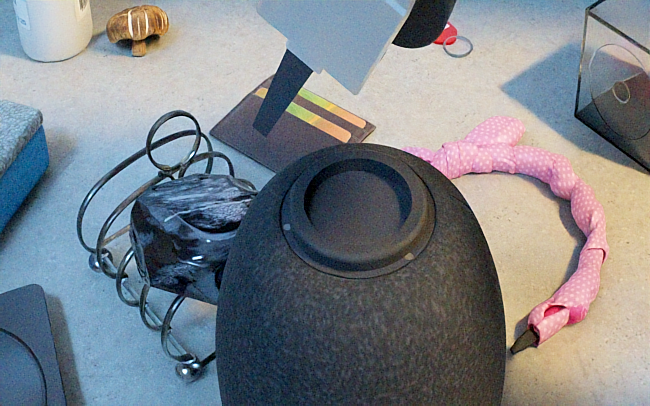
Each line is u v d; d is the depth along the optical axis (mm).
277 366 515
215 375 673
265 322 517
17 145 760
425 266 515
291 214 532
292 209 533
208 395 663
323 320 504
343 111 838
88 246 721
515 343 670
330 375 504
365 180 556
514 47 894
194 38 915
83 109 854
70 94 868
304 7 451
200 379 671
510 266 728
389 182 554
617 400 652
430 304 509
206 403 659
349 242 526
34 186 791
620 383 660
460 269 523
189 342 691
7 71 891
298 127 823
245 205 625
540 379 664
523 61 881
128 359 683
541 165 774
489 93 854
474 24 917
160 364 680
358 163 559
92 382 672
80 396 665
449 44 897
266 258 525
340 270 514
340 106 848
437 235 528
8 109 783
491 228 753
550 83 861
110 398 663
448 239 527
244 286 531
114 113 850
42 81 880
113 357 685
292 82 529
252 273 528
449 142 782
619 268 724
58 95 867
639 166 792
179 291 625
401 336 503
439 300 511
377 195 548
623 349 678
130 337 696
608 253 721
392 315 503
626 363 671
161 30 891
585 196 746
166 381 671
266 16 462
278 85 535
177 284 624
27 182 778
